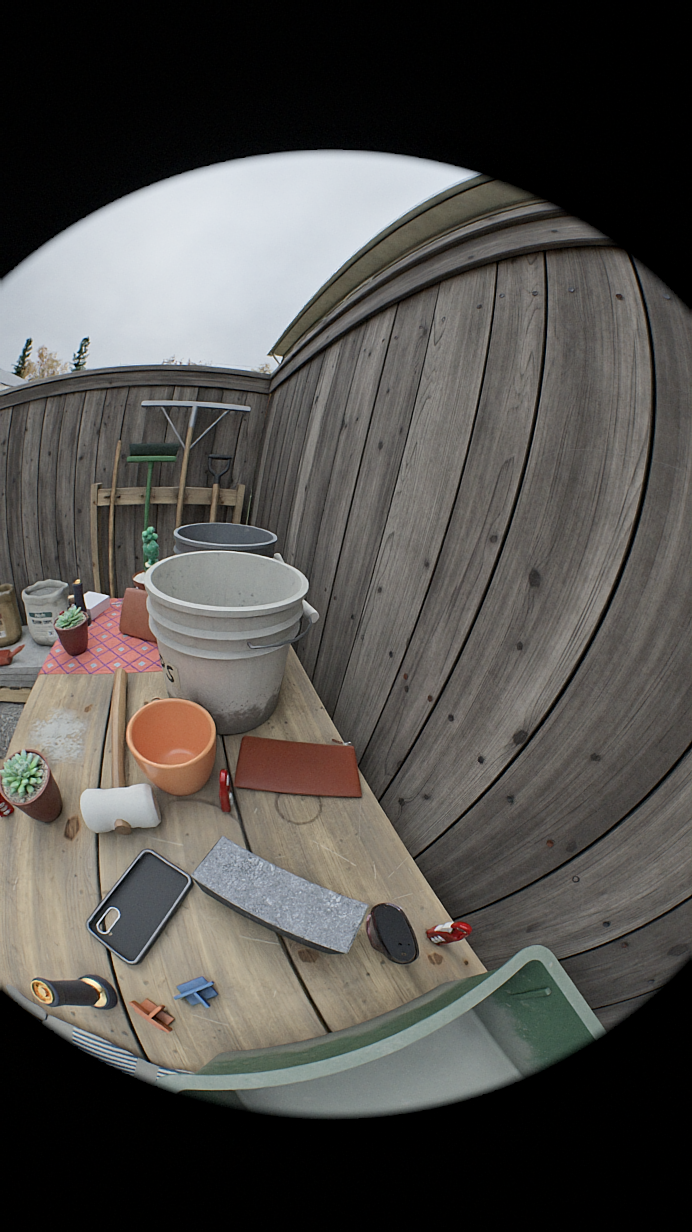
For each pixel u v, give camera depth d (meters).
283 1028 0.102
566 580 0.225
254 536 0.772
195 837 0.300
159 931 0.170
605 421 0.145
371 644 0.543
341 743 0.498
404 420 0.413
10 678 0.970
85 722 0.388
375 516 0.515
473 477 0.314
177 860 0.264
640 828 0.123
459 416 0.312
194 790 0.341
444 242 0.155
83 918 0.141
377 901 0.269
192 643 0.358
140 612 0.611
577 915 0.142
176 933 0.180
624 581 0.170
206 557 0.513
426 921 0.243
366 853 0.332
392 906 0.255
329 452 0.673
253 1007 0.122
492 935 0.233
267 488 1.254
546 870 0.204
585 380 0.144
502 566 0.294
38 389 0.662
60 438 0.931
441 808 0.375
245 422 1.374
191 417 1.163
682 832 0.079
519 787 0.266
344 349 0.566
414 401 0.383
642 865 0.104
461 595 0.353
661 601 0.137
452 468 0.342
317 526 0.750
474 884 0.292
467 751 0.342
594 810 0.176
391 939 0.199
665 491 0.114
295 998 0.142
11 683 0.980
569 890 0.167
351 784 0.422
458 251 0.159
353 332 0.517
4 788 0.174
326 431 0.684
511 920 0.217
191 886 0.236
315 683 0.792
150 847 0.265
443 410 0.334
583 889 0.152
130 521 1.402
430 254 0.201
